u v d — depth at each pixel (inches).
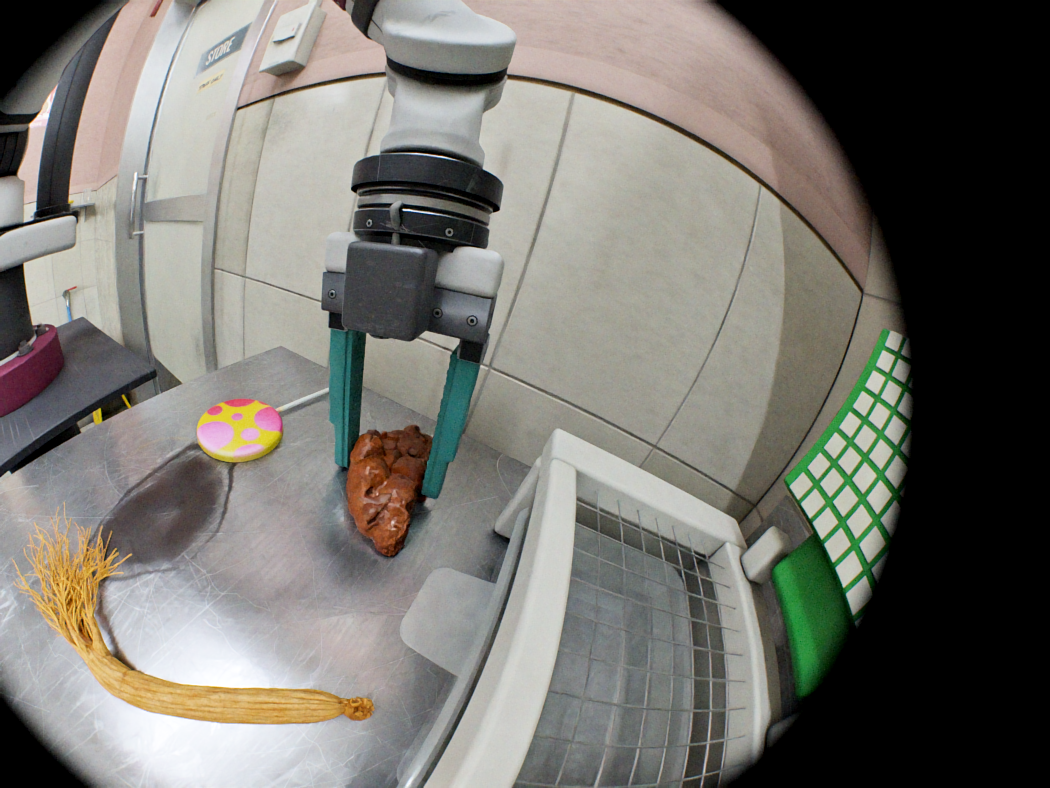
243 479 6.93
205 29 11.70
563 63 5.18
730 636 1.99
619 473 4.88
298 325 15.67
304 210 12.63
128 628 2.85
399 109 3.36
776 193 3.15
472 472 9.30
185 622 3.56
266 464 7.59
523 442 12.31
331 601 5.00
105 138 23.91
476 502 8.23
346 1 2.14
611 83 4.83
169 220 26.03
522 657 1.99
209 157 19.78
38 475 3.94
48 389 6.87
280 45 7.34
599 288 8.67
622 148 6.07
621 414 9.84
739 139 3.12
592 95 5.52
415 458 7.76
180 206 24.02
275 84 9.78
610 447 10.50
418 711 3.36
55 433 5.95
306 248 13.46
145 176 25.74
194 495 5.99
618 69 4.33
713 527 3.82
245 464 7.36
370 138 9.82
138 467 5.94
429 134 3.44
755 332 5.85
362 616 4.88
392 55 2.85
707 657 2.41
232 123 11.89
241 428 7.96
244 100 10.88
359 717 2.88
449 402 5.99
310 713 2.68
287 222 13.34
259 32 7.75
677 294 7.26
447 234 4.05
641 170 6.12
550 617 2.38
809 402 4.71
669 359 8.20
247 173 13.16
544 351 10.51
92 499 4.53
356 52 7.68
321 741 2.55
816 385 4.32
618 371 9.38
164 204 25.59
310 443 8.74
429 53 2.57
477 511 7.94
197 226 24.05
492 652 2.41
